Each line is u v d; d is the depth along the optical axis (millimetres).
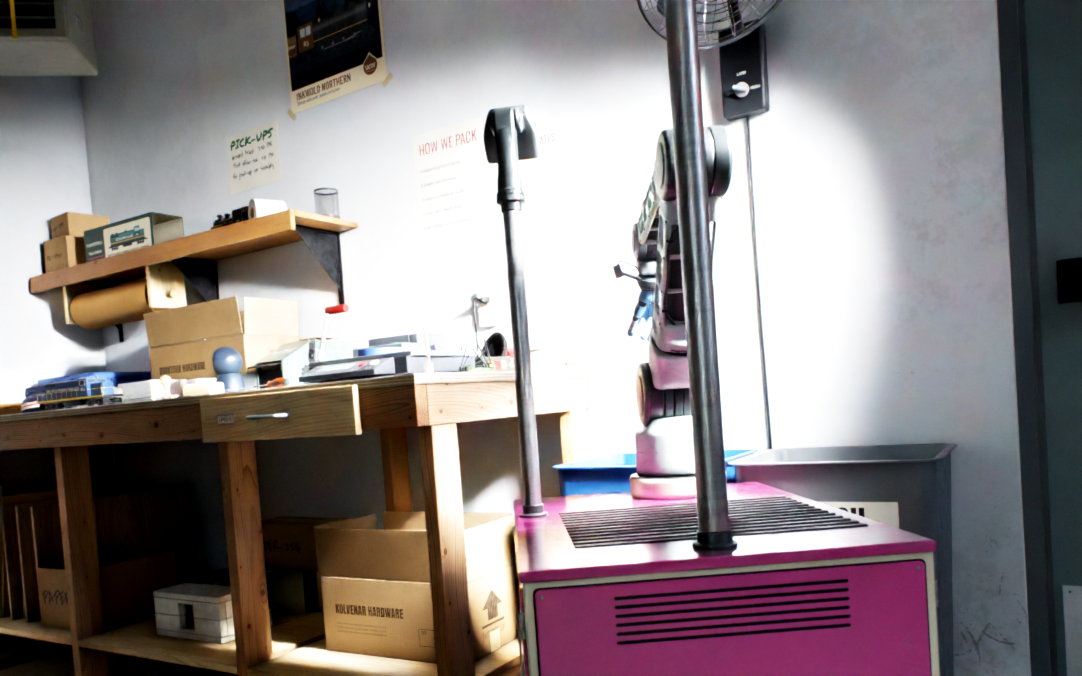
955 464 1910
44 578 2742
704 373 1056
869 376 1994
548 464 2489
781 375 2105
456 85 2569
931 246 1904
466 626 1837
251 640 2158
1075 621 2021
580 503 1603
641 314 1818
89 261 3291
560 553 1111
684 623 1017
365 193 2796
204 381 2669
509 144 1434
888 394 1975
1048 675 1962
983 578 1896
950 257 1885
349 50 2787
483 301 2512
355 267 2843
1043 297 2011
